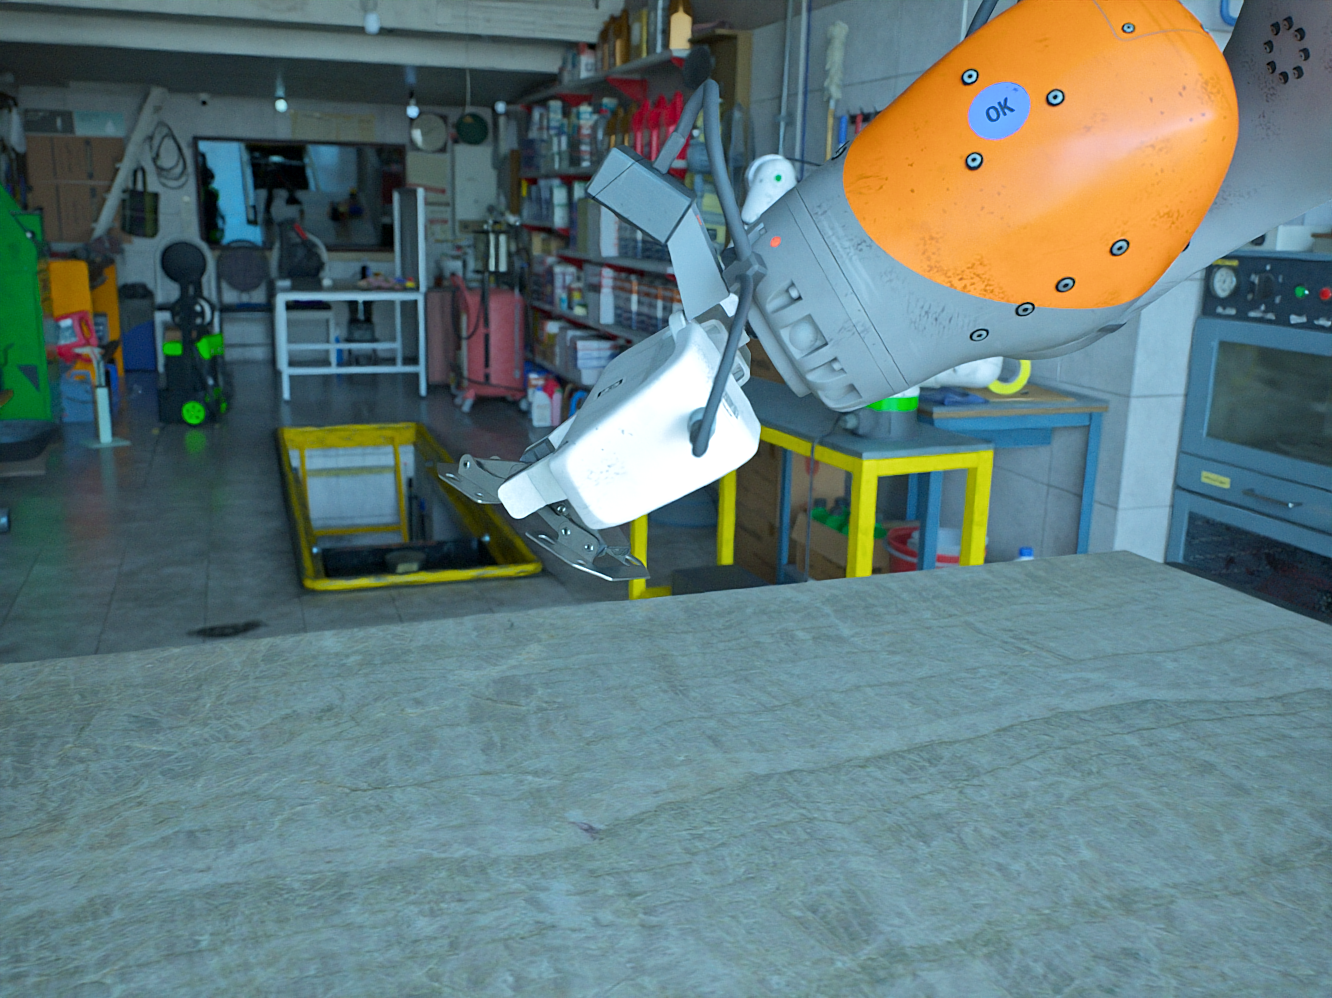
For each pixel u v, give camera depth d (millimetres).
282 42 6647
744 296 453
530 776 857
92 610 3903
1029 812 822
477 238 10257
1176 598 1293
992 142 465
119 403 7760
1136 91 449
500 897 707
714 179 497
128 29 6392
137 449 6376
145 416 7328
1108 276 483
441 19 6299
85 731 912
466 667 1055
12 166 8278
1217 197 549
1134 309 569
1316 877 749
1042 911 706
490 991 623
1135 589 1320
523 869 737
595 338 7054
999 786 859
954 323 495
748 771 872
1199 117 448
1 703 958
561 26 6532
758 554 4147
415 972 636
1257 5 509
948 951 665
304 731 921
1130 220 464
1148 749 924
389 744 902
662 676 1045
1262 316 2817
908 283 486
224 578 4262
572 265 7472
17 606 3925
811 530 3695
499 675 1039
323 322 10004
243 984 624
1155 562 1426
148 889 707
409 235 8782
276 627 3789
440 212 10107
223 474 5853
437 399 8210
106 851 746
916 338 500
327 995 616
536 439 6901
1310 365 3147
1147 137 447
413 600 4074
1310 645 1159
